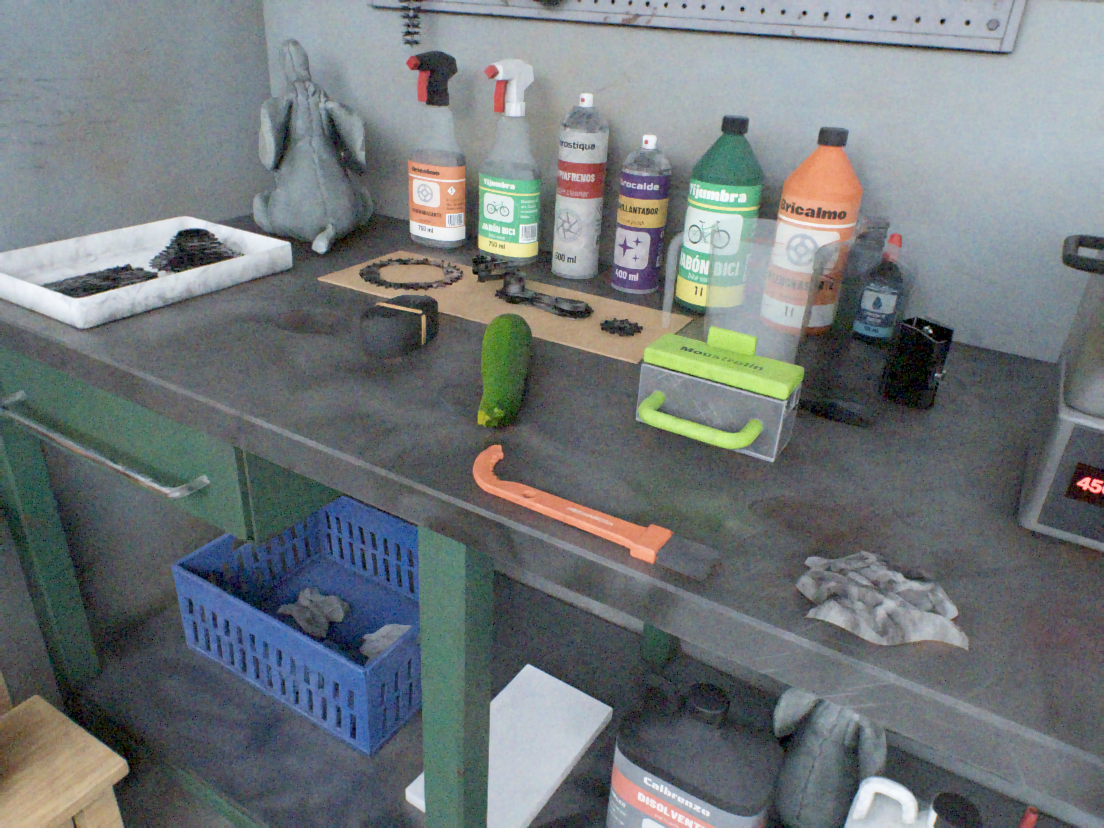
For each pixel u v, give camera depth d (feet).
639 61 3.542
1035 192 2.962
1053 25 2.760
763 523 2.019
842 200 2.957
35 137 3.713
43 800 3.192
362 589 4.894
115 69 3.934
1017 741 1.483
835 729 3.435
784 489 2.168
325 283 3.468
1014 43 2.787
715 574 1.826
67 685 4.106
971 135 3.000
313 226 3.862
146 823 4.333
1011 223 3.037
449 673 2.380
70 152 3.863
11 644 4.305
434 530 2.118
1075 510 1.894
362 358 2.786
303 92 3.837
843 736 3.431
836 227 3.000
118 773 3.352
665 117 3.573
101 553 4.620
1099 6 2.680
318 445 2.251
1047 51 2.794
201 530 5.203
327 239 3.804
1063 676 1.597
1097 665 1.630
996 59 2.877
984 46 2.832
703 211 3.201
